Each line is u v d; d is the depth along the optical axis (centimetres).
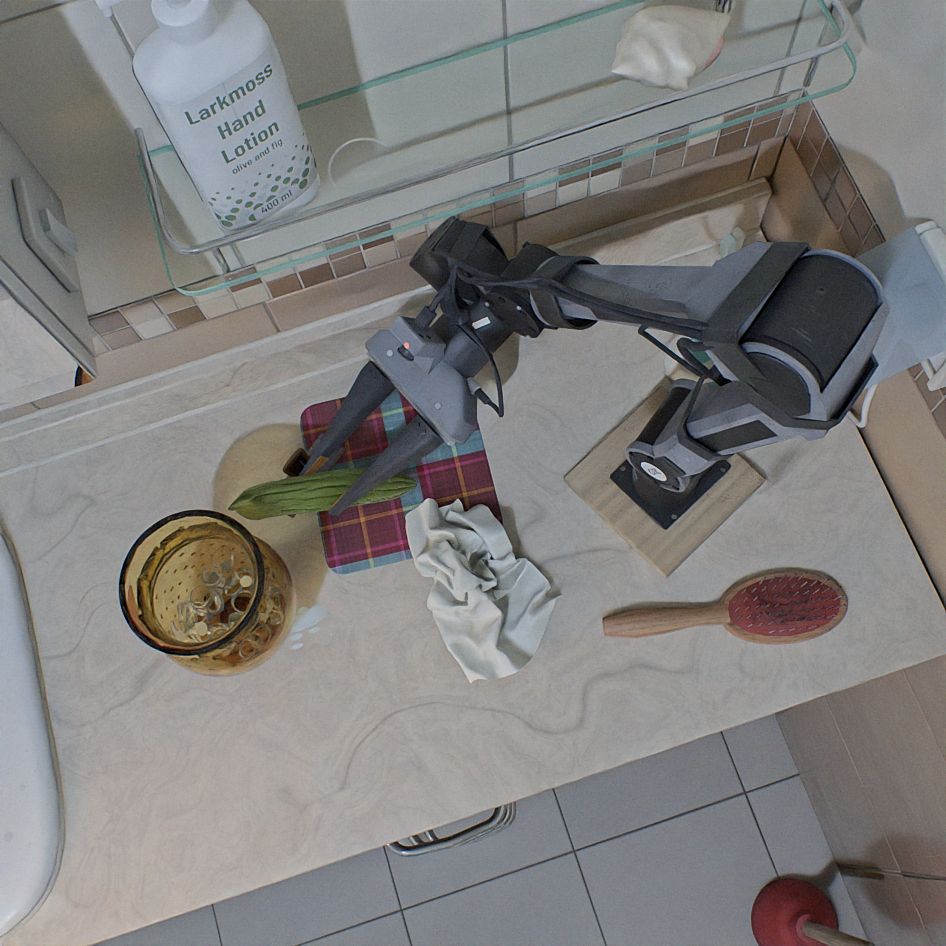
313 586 107.1
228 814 100.6
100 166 77.9
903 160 84.5
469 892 177.0
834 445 107.8
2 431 107.4
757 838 176.4
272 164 67.4
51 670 106.3
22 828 99.5
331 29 72.6
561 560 106.1
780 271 66.4
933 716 114.6
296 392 114.1
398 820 99.3
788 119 101.3
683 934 172.6
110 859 100.1
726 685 101.0
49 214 70.1
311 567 107.7
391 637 104.9
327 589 106.9
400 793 100.1
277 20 70.4
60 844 100.6
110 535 110.4
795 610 101.1
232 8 59.2
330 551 107.9
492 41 78.7
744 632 101.4
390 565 107.2
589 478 107.1
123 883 99.3
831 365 64.7
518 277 85.9
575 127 70.0
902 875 142.8
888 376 99.2
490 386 112.6
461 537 104.3
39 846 98.8
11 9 63.2
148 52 58.7
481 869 178.0
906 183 85.2
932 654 100.5
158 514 110.8
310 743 102.2
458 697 102.5
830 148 95.9
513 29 78.2
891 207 88.7
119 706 104.7
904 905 145.7
